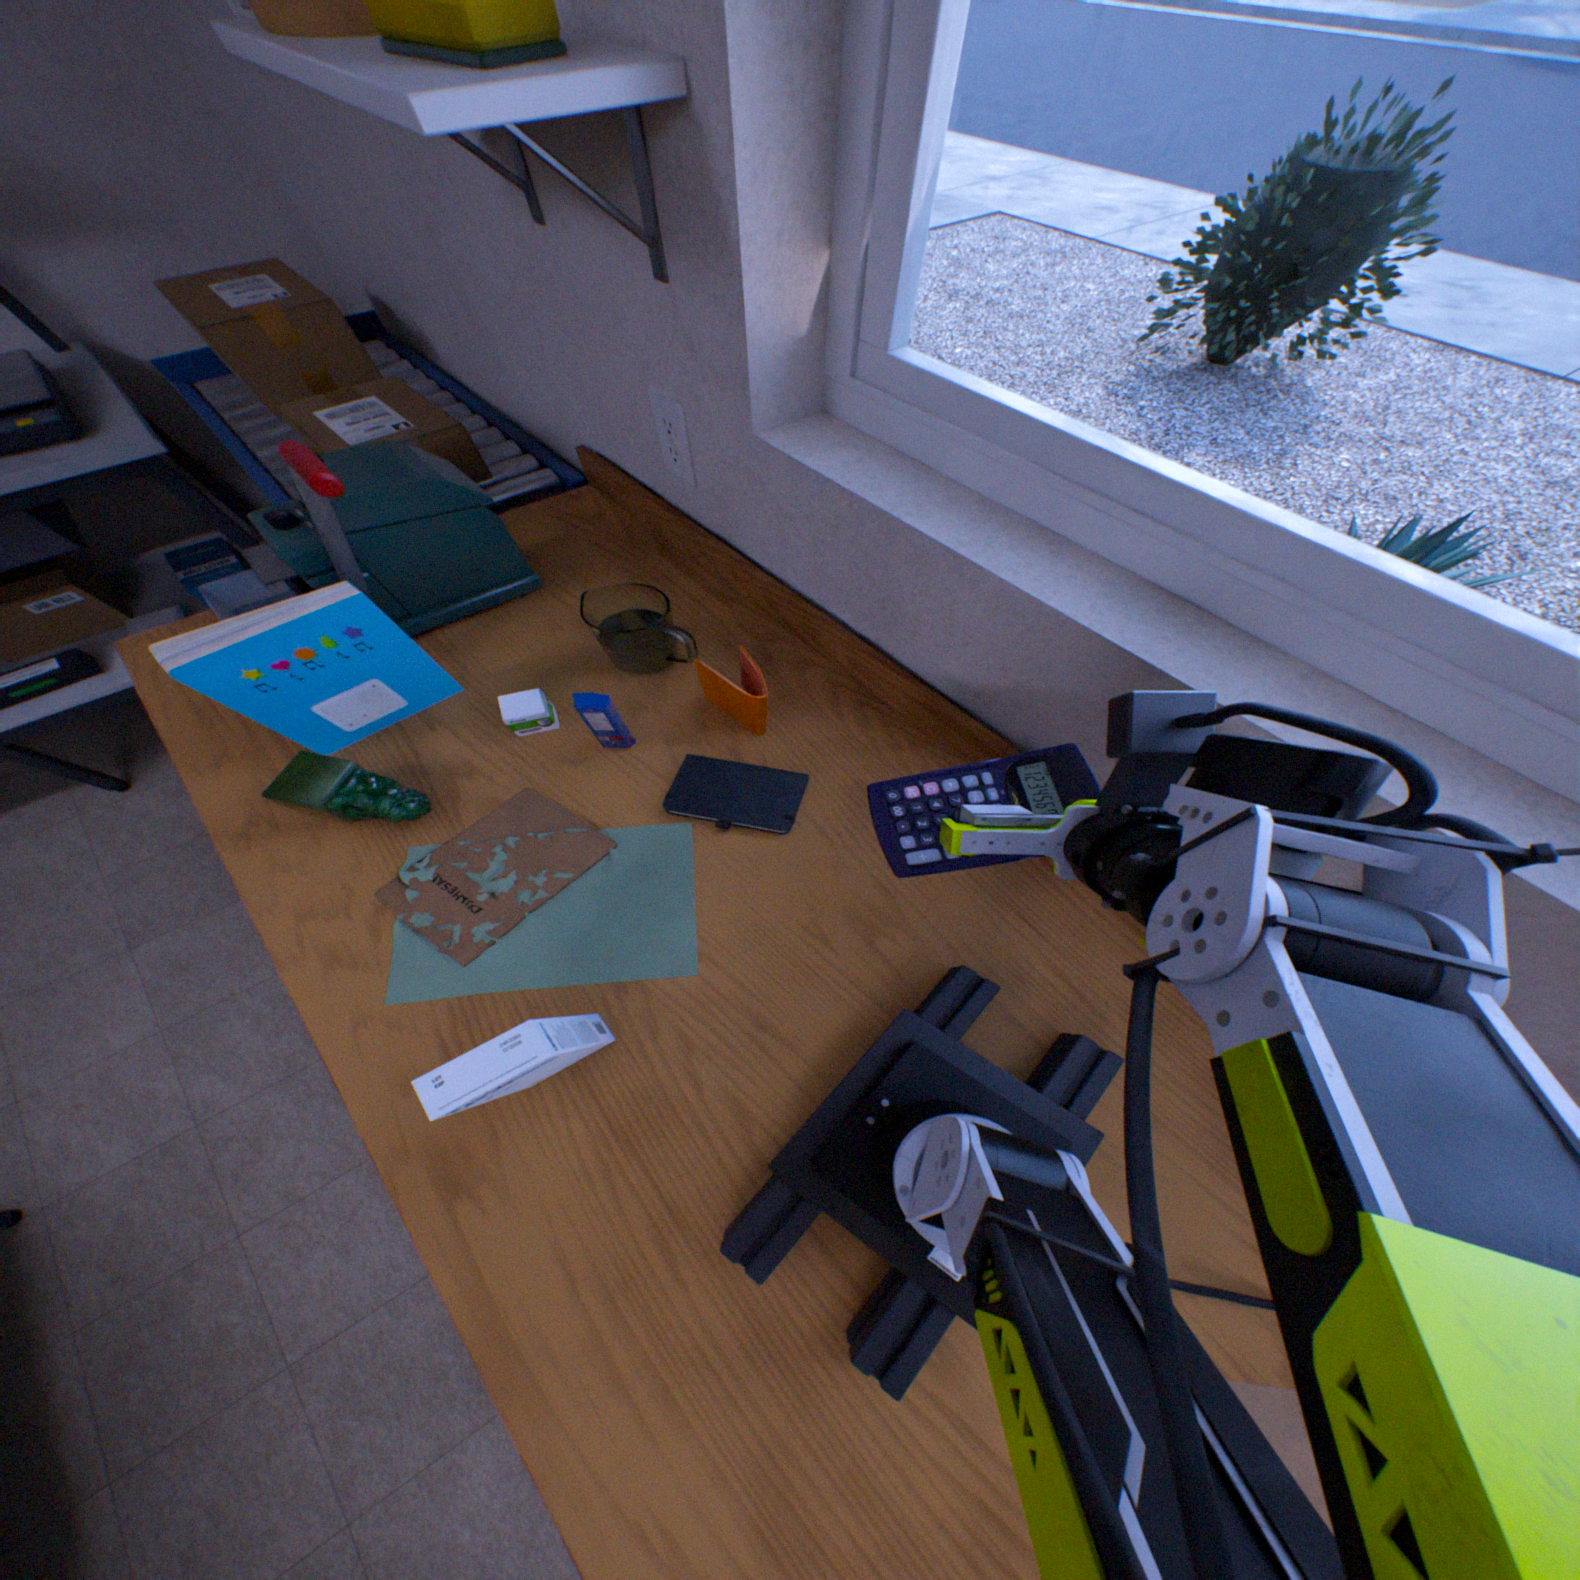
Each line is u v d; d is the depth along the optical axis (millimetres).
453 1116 487
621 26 386
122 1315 1079
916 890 586
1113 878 259
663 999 534
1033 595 459
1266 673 416
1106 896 306
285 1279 1104
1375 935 166
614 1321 420
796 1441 388
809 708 706
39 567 1420
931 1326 388
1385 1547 87
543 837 613
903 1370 377
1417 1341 93
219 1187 1179
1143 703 280
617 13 381
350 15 403
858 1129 429
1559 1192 119
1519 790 365
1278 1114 135
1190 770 462
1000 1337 207
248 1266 1114
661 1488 378
